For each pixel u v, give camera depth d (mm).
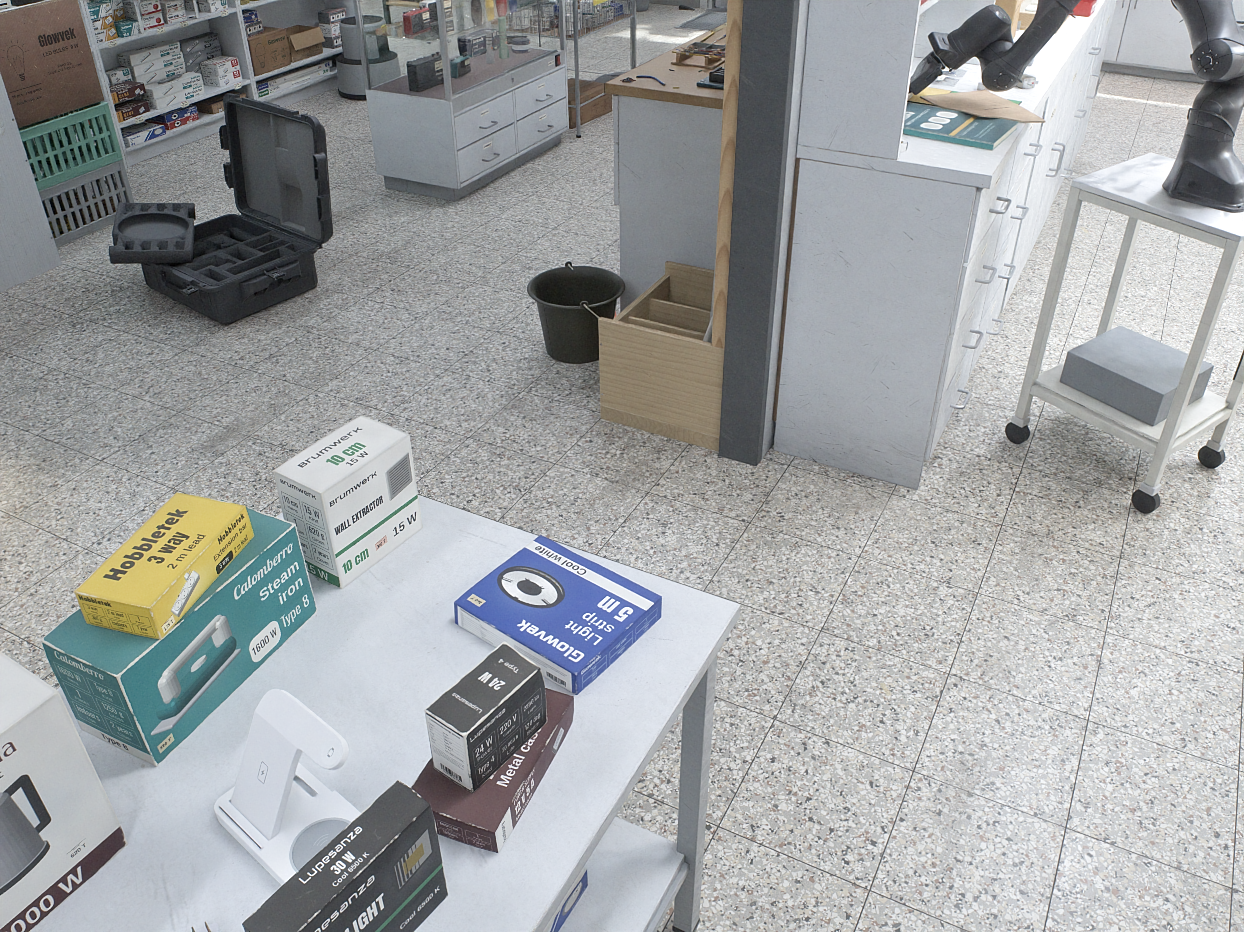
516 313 3740
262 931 833
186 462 2982
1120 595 2484
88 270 4102
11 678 950
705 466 2944
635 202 3293
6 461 2994
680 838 1628
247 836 1049
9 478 2923
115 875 1040
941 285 2504
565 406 3215
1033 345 2845
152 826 1089
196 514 1215
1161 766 2063
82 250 4270
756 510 2775
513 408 3208
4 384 3363
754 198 2511
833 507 2782
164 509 1223
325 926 863
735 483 2876
